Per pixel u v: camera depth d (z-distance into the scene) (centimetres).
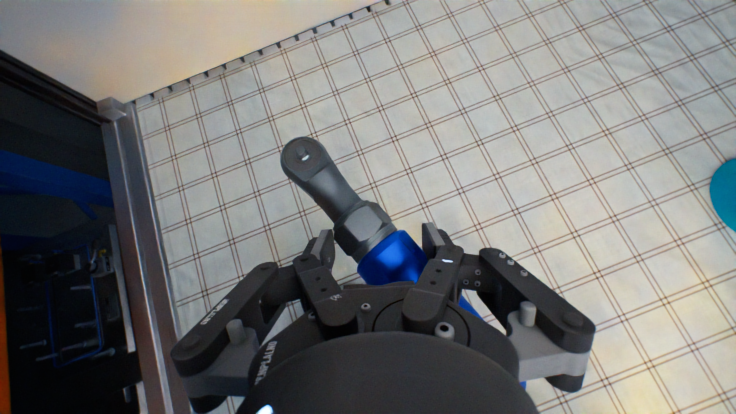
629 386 35.9
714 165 40.8
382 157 45.5
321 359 5.0
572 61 46.3
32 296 85.3
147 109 51.5
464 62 48.0
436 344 5.2
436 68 48.2
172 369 41.3
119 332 80.6
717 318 36.7
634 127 43.0
